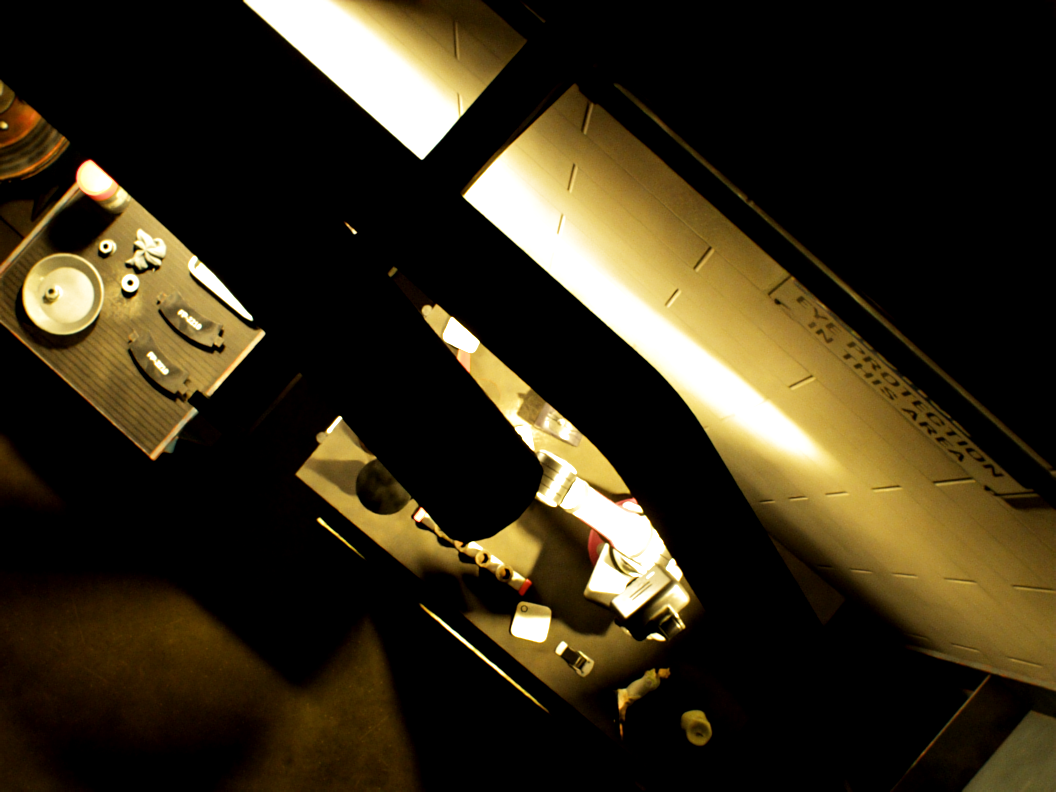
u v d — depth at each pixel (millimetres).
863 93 1931
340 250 1321
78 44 1277
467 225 1515
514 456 1434
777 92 1929
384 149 1518
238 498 4538
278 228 1289
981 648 3482
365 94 3471
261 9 3562
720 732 3541
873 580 3821
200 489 4538
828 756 3833
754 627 1592
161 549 4528
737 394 3145
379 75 3166
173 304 3744
